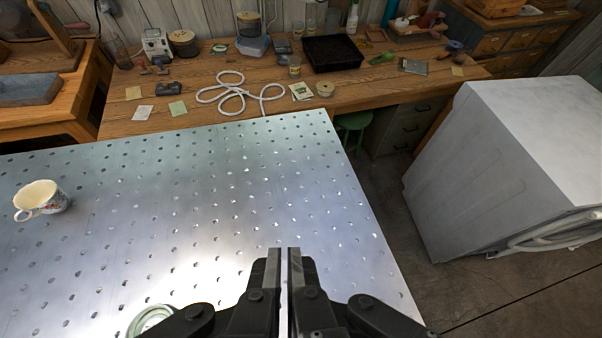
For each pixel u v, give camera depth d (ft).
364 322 0.235
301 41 4.090
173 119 3.124
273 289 0.289
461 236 3.911
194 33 4.217
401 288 1.853
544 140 2.877
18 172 2.223
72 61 3.210
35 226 1.955
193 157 2.439
